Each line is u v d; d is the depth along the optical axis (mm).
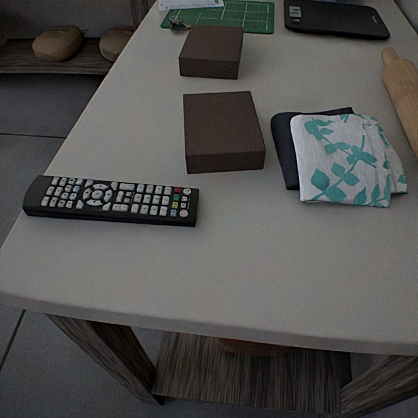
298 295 320
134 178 418
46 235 362
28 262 341
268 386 781
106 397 949
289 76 574
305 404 754
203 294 320
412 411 621
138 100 526
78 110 1846
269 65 597
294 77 572
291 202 394
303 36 674
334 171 386
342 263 342
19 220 375
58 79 2060
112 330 500
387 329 298
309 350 834
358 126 433
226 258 345
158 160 439
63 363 1007
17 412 910
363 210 386
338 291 322
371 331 297
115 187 380
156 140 465
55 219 376
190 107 458
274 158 442
